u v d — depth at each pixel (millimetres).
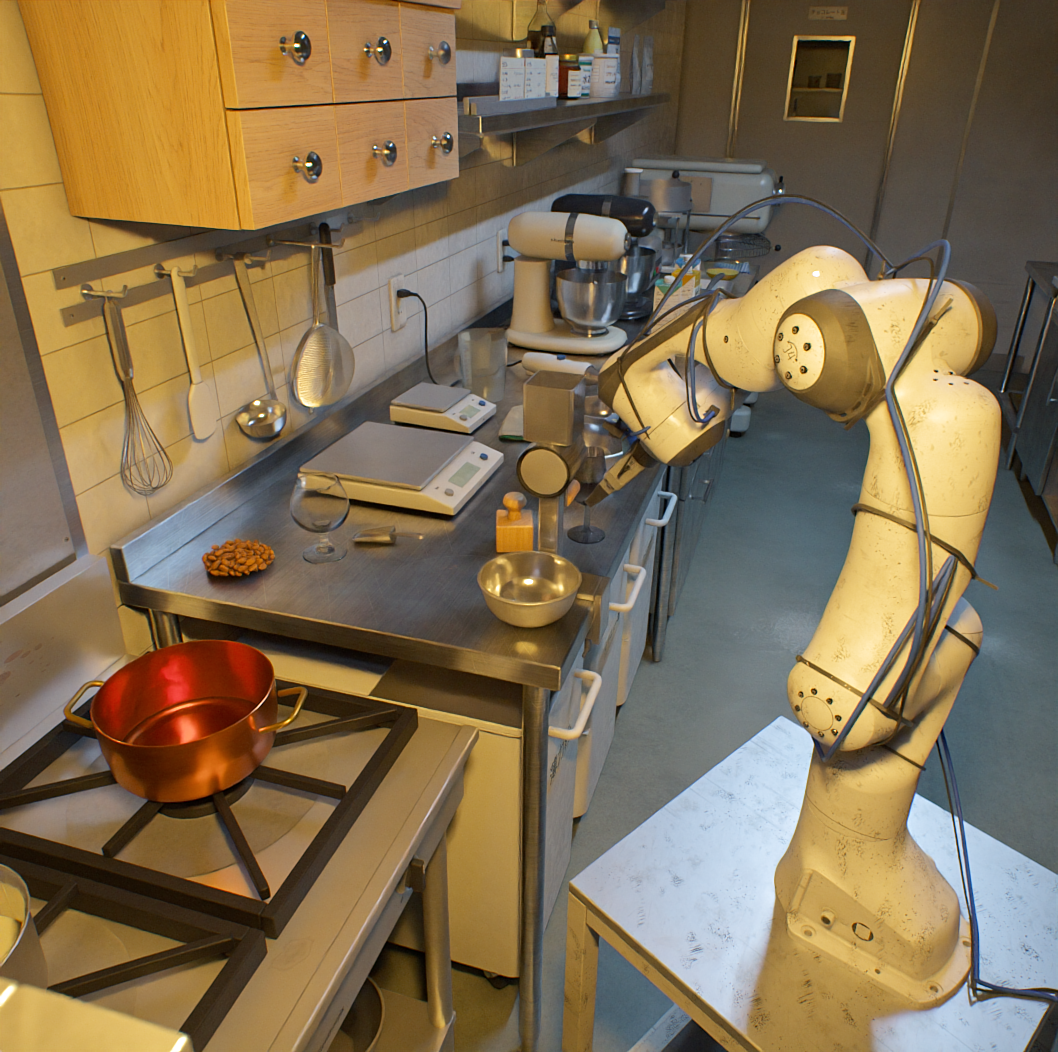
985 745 2320
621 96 2927
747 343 946
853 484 3759
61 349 1181
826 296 786
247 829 1033
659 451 1184
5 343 1096
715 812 1173
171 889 920
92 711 1002
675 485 2335
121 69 1053
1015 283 5020
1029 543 3323
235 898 910
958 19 4584
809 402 816
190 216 1110
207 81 1028
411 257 2122
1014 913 1048
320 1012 842
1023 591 3014
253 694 1142
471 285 2510
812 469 3892
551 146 2640
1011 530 3414
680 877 1079
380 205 1942
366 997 1412
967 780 2204
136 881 932
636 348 1125
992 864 1111
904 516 794
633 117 3407
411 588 1327
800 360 791
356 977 979
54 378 1177
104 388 1262
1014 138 4730
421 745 1162
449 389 1990
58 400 1189
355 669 1433
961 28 4596
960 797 2152
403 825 1036
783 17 4904
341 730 1138
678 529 2448
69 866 957
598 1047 1587
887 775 922
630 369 1145
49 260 1142
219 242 1447
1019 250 4944
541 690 1211
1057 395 3311
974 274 5060
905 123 4843
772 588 2986
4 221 1070
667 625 2769
